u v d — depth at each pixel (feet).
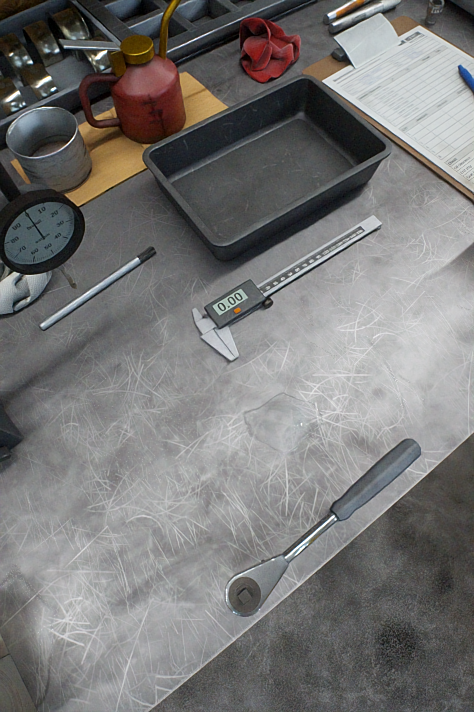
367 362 1.396
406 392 1.355
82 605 1.138
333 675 3.475
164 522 1.217
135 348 1.426
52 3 2.032
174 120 1.721
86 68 1.969
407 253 1.557
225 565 1.172
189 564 1.174
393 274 1.523
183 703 3.415
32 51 2.031
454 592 3.695
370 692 3.423
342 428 1.314
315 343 1.424
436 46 1.995
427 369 1.383
